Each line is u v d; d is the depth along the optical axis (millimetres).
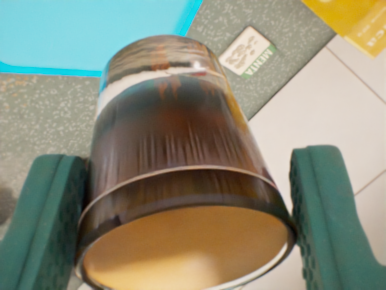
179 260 108
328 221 92
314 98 505
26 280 87
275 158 518
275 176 513
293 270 477
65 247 102
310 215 94
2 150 402
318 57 513
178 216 91
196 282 120
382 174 444
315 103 503
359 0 377
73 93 392
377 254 431
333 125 485
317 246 88
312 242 90
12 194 450
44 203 101
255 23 434
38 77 363
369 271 82
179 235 98
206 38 418
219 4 396
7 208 462
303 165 104
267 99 539
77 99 399
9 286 85
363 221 446
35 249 92
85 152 456
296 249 480
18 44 326
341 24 385
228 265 114
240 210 93
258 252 111
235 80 484
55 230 98
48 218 98
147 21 365
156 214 90
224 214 93
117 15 348
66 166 110
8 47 325
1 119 376
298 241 105
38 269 89
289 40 477
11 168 423
